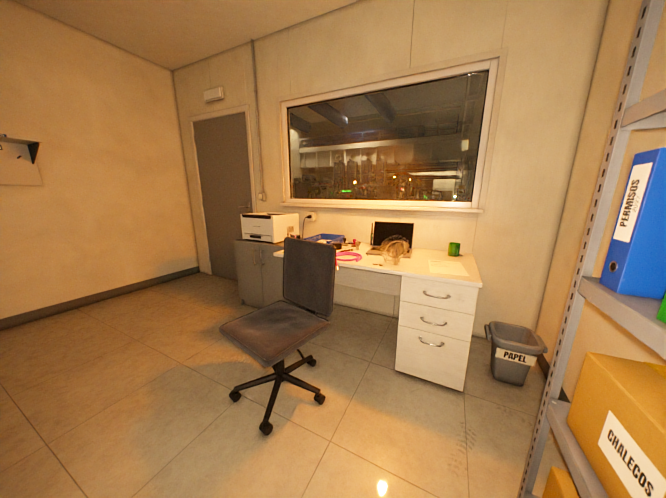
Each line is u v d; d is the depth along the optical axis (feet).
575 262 4.326
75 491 2.953
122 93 8.154
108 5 6.192
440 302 4.277
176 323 6.856
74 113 7.192
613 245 1.825
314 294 4.469
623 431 1.557
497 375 4.802
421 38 5.554
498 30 4.931
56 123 6.891
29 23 6.276
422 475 3.176
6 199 6.253
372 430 3.784
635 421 1.481
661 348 1.245
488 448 3.528
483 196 5.655
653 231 1.587
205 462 3.300
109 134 7.966
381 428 3.818
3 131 6.099
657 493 1.300
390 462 3.329
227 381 4.745
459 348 4.296
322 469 3.234
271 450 3.468
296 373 4.982
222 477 3.126
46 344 5.825
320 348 5.810
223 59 8.209
